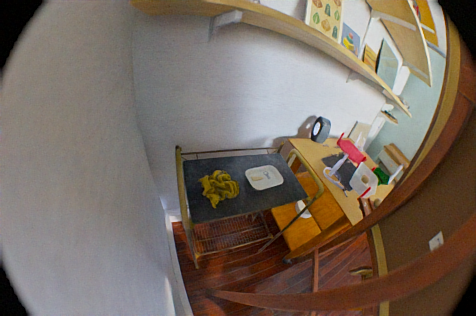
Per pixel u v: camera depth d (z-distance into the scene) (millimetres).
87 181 150
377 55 570
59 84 72
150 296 260
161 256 540
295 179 623
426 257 60
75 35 65
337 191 588
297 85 626
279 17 209
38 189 54
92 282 95
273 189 562
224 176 522
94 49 124
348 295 131
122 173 304
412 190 207
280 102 671
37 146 54
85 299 66
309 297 190
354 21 397
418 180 190
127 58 292
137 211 378
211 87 520
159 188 802
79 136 133
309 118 812
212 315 682
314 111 783
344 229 1308
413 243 179
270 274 943
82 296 65
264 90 600
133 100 410
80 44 84
